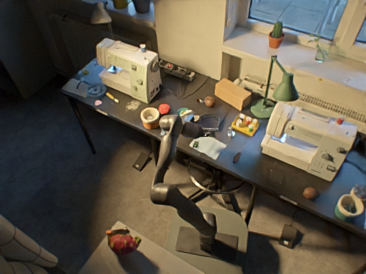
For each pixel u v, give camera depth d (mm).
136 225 2289
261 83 2137
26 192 2489
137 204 2392
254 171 1678
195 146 1777
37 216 2360
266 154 1742
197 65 2197
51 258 1208
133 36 2490
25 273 1109
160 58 2350
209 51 2051
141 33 2482
